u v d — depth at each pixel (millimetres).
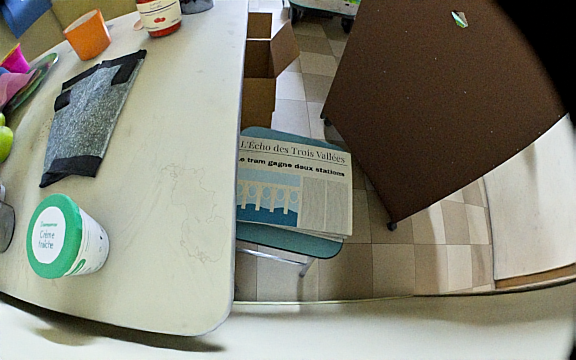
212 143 253
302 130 1101
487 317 210
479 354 109
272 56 796
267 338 295
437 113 448
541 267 499
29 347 116
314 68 1203
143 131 258
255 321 451
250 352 226
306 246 535
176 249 230
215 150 251
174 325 216
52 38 558
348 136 922
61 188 245
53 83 295
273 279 965
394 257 981
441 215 1024
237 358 204
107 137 252
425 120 505
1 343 93
